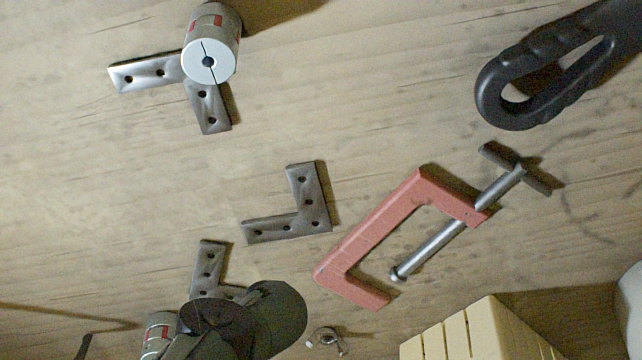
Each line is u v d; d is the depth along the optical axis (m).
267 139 0.524
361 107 0.507
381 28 0.471
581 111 0.506
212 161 0.537
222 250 0.582
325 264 0.585
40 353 0.671
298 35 0.475
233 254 0.592
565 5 0.459
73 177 0.547
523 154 0.529
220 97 0.498
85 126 0.520
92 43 0.480
